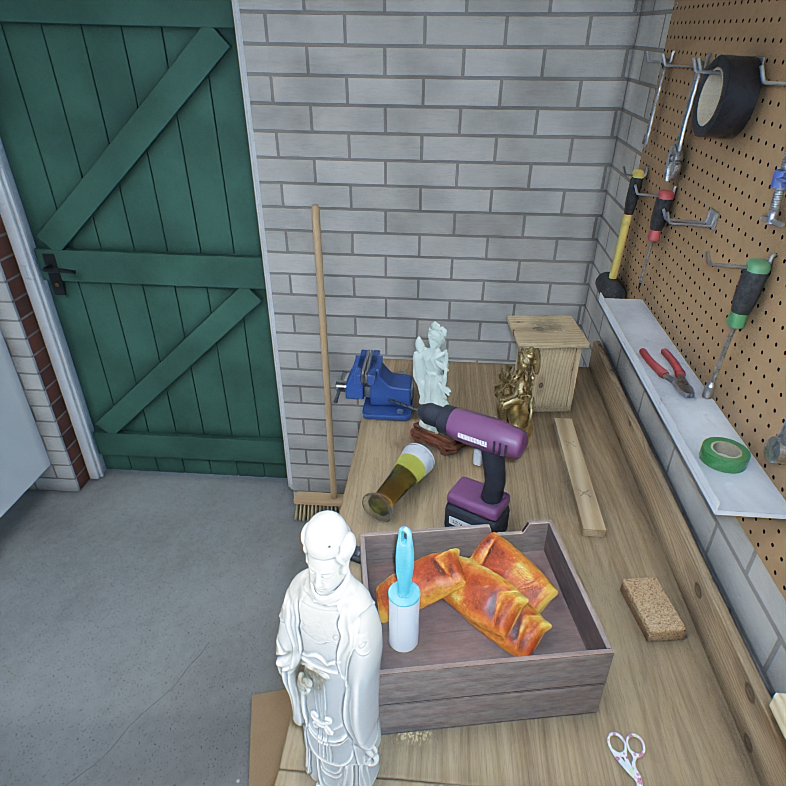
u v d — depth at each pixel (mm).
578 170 1808
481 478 1353
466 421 1078
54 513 2533
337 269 2027
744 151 952
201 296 2282
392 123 1780
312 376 2253
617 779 817
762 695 827
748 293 863
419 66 1699
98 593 2179
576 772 823
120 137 1981
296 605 650
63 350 2409
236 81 1892
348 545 600
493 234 1926
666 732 871
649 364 1101
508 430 1049
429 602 910
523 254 1952
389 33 1664
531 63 1675
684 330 1143
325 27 1668
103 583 2218
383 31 1663
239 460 2648
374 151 1824
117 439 2638
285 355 2215
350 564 1132
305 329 2153
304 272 2041
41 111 1985
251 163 1972
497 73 1693
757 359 880
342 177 1870
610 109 1719
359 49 1689
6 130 2025
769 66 895
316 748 761
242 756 1700
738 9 1003
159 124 1950
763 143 898
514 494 1307
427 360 1364
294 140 1825
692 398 1013
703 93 985
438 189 1867
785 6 863
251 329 2339
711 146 1071
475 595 891
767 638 865
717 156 1045
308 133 1812
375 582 1004
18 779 1653
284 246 1999
